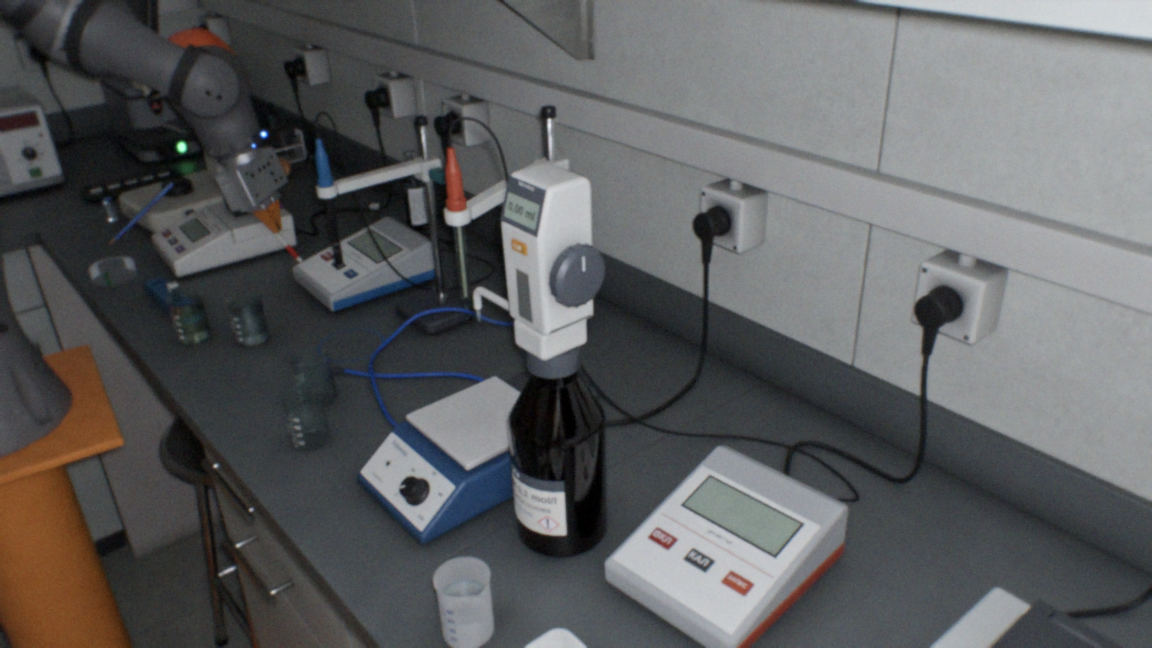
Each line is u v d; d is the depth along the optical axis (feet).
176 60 4.687
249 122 5.083
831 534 2.996
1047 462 3.191
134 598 7.157
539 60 4.746
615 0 4.165
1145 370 2.875
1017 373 3.222
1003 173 3.021
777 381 4.097
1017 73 2.878
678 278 4.464
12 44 7.399
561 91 4.536
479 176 5.586
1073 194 2.868
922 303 3.103
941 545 3.190
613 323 4.679
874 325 3.637
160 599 7.138
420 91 5.799
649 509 3.407
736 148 3.761
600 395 4.095
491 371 4.306
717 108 3.902
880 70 3.245
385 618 2.978
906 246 3.402
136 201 6.014
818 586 3.039
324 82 6.714
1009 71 2.895
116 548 7.644
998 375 3.282
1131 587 2.990
